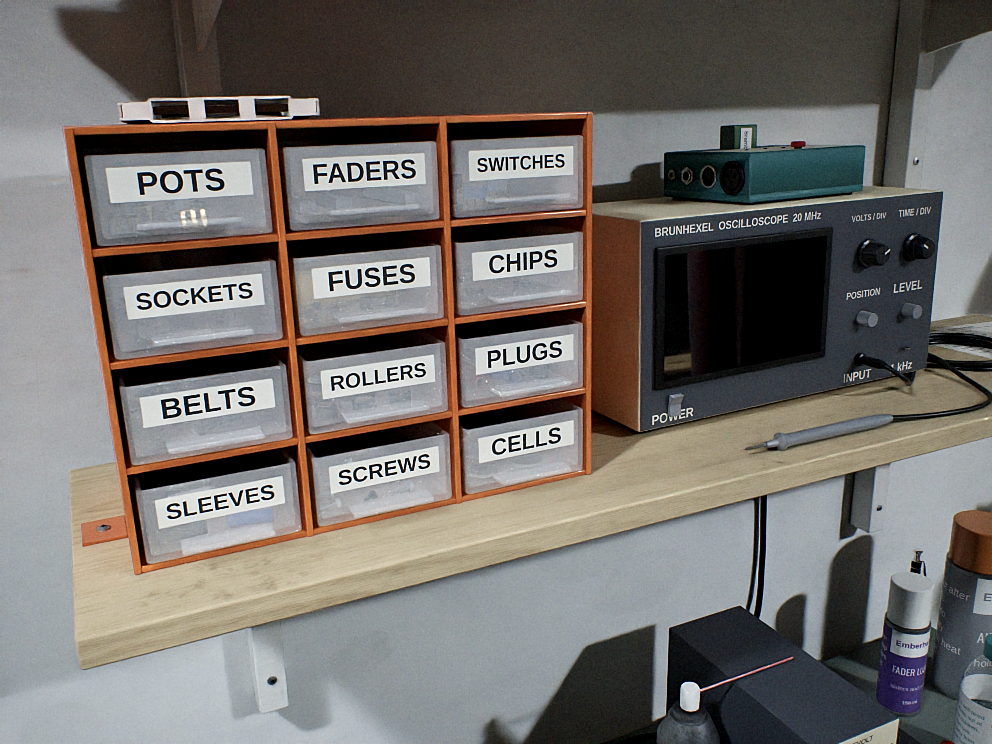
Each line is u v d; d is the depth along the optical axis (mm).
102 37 588
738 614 854
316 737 793
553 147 509
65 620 672
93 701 697
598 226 641
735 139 725
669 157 722
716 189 682
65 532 656
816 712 715
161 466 461
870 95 886
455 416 528
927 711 954
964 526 930
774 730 716
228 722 752
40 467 637
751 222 639
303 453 492
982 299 1037
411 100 687
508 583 842
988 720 822
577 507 535
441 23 683
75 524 531
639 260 603
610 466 595
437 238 508
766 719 723
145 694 714
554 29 724
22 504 638
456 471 538
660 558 919
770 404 708
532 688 888
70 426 639
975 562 924
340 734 803
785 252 655
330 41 651
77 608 439
